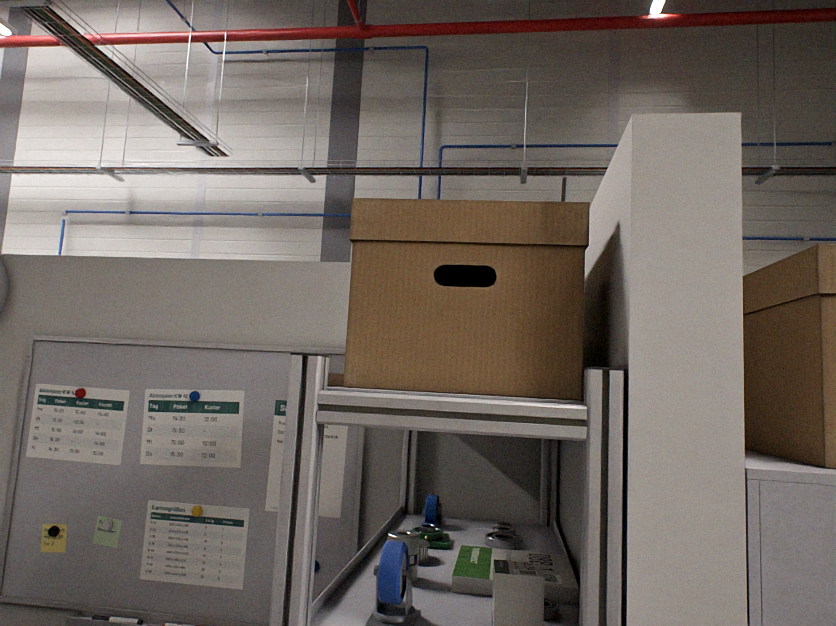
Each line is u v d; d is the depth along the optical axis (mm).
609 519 685
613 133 4320
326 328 1744
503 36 4530
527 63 4113
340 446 1681
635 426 693
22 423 1820
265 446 1712
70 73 5022
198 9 4927
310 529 739
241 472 1712
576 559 1142
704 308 699
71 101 4988
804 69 4191
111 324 1841
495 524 1526
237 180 4690
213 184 4715
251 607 1661
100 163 4481
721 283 699
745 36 4276
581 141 4348
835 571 647
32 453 1809
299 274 1776
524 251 824
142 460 1758
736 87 4241
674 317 702
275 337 1762
